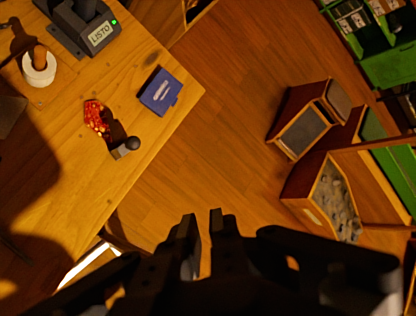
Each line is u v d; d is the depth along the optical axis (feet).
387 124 10.288
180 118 2.381
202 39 6.052
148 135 2.215
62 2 1.779
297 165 7.108
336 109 6.109
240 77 6.511
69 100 1.918
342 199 6.962
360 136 6.307
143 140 2.189
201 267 5.482
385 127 10.164
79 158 1.921
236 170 6.173
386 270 0.246
